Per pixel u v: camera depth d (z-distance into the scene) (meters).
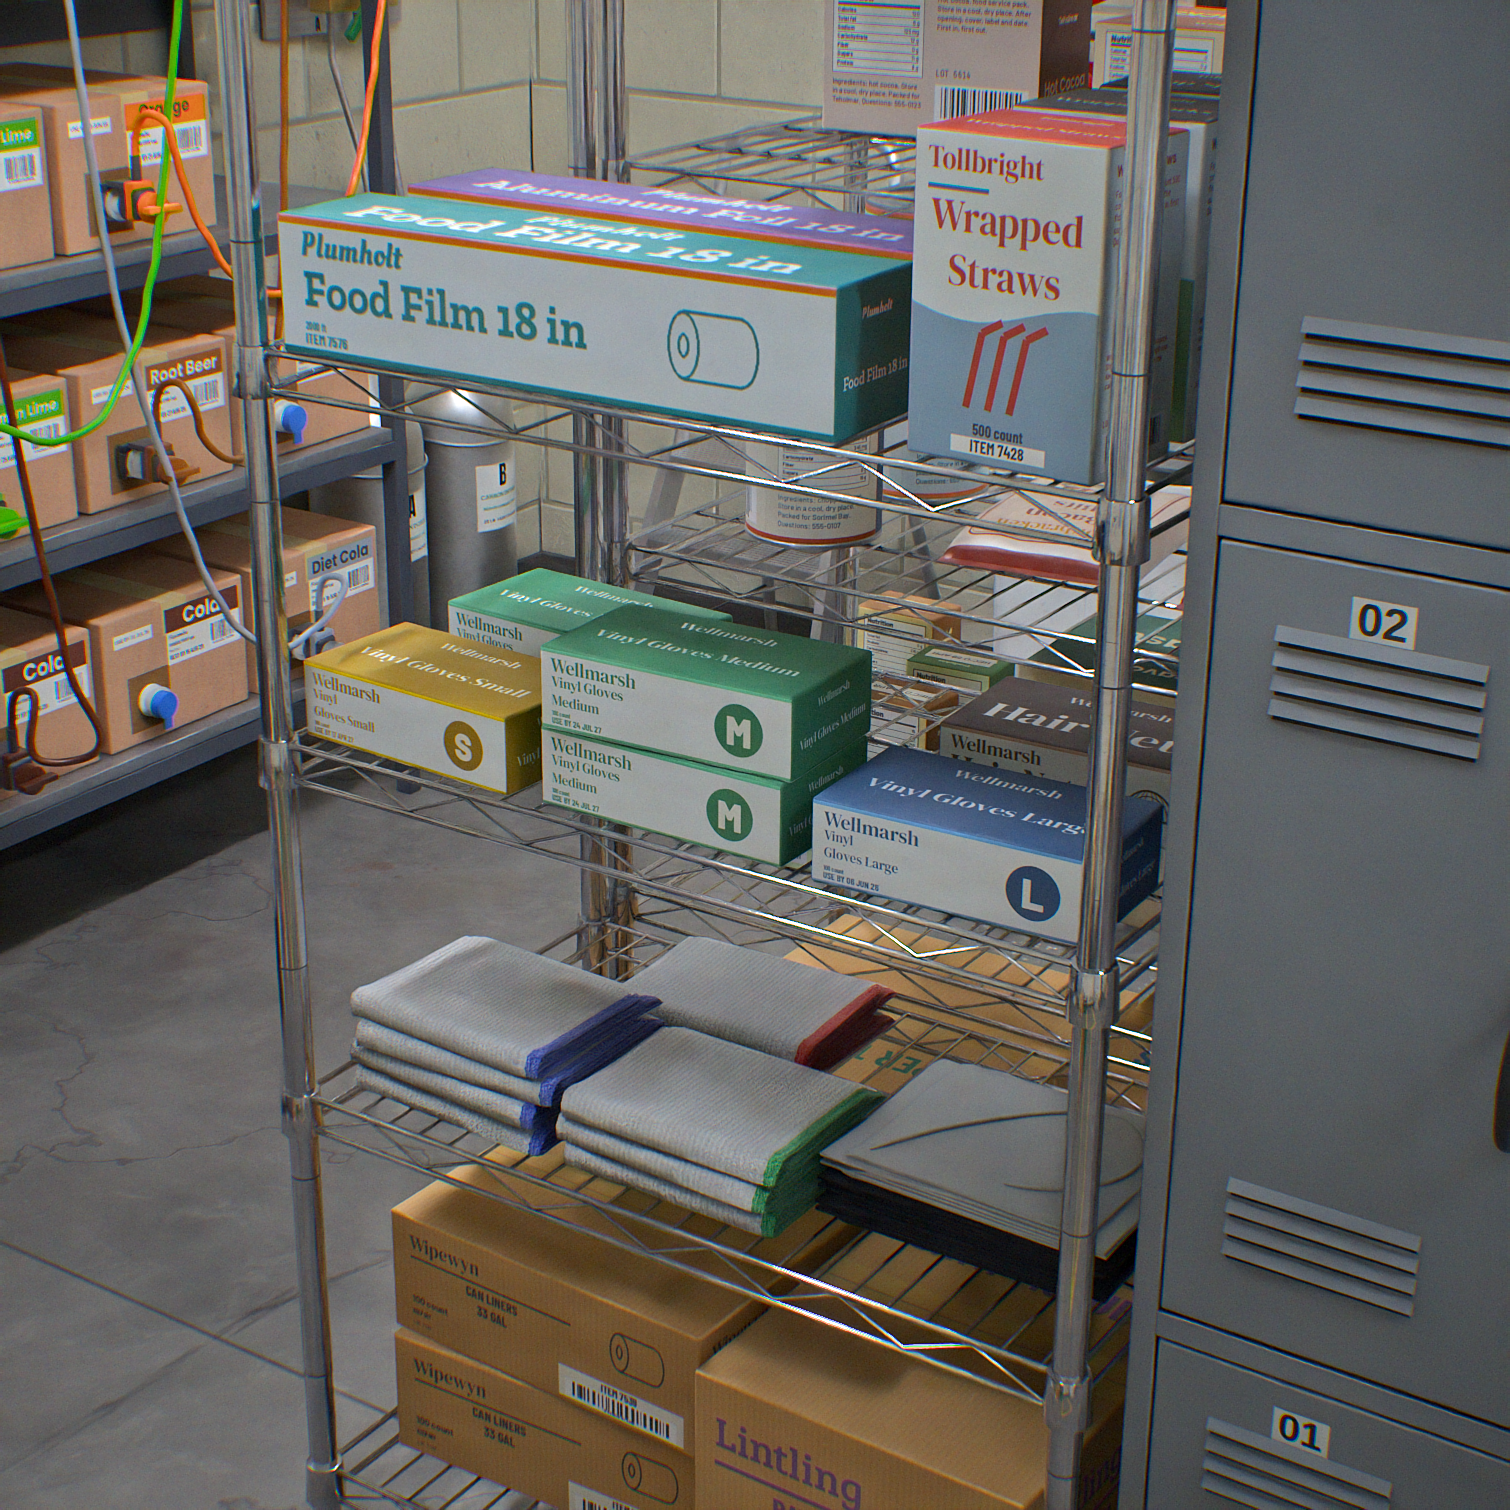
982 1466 1.981
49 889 3.981
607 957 2.551
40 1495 2.636
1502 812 1.556
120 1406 2.774
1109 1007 1.730
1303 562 1.577
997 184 1.614
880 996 2.321
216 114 4.259
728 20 4.636
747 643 1.937
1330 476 1.551
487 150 4.849
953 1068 2.171
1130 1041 2.487
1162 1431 1.840
